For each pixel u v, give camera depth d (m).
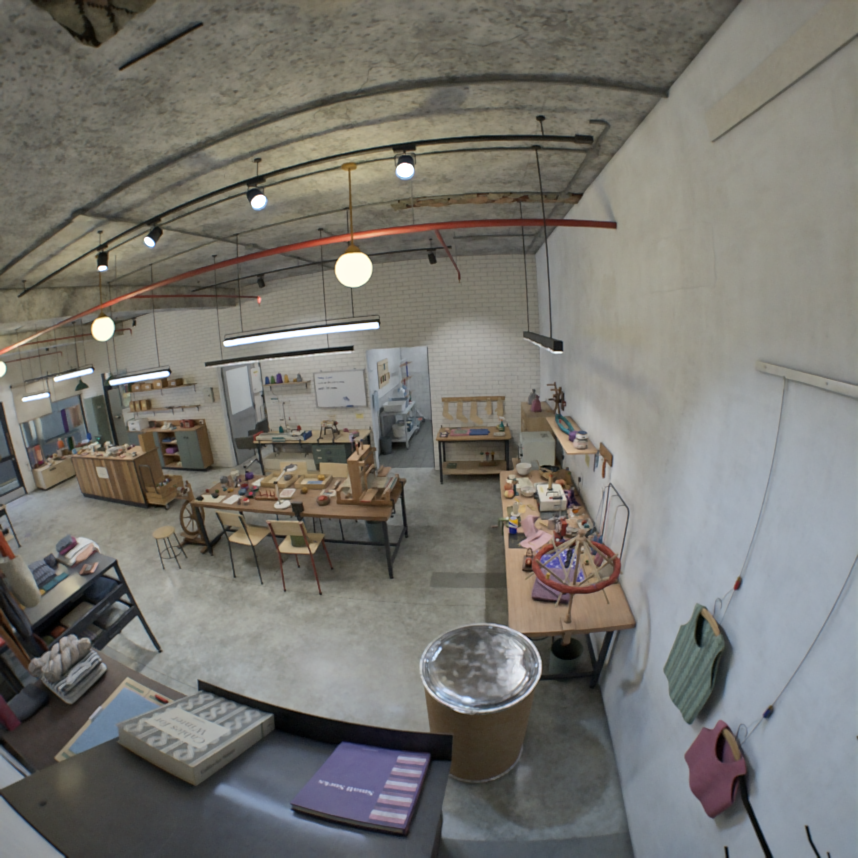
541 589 2.088
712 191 0.894
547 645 2.615
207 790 0.366
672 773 0.925
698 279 1.128
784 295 0.676
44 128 0.661
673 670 1.093
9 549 1.113
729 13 0.474
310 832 0.328
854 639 0.395
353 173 2.002
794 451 0.688
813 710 0.439
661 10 0.540
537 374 5.773
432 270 5.563
